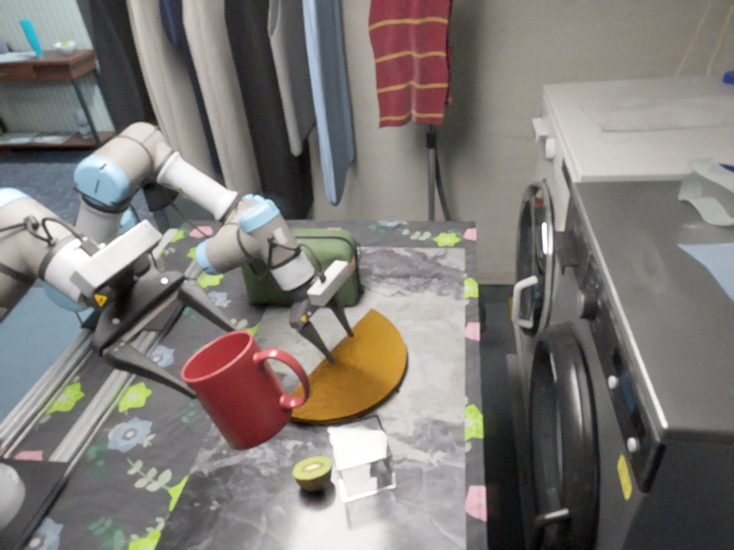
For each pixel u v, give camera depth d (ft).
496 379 7.212
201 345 3.638
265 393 1.831
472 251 4.302
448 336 3.509
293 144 5.601
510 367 6.141
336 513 2.576
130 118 5.621
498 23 6.209
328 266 3.610
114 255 1.711
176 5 5.170
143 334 3.623
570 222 3.473
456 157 7.202
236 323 3.798
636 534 2.321
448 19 5.045
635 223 3.031
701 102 4.378
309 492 2.676
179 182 3.087
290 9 5.342
